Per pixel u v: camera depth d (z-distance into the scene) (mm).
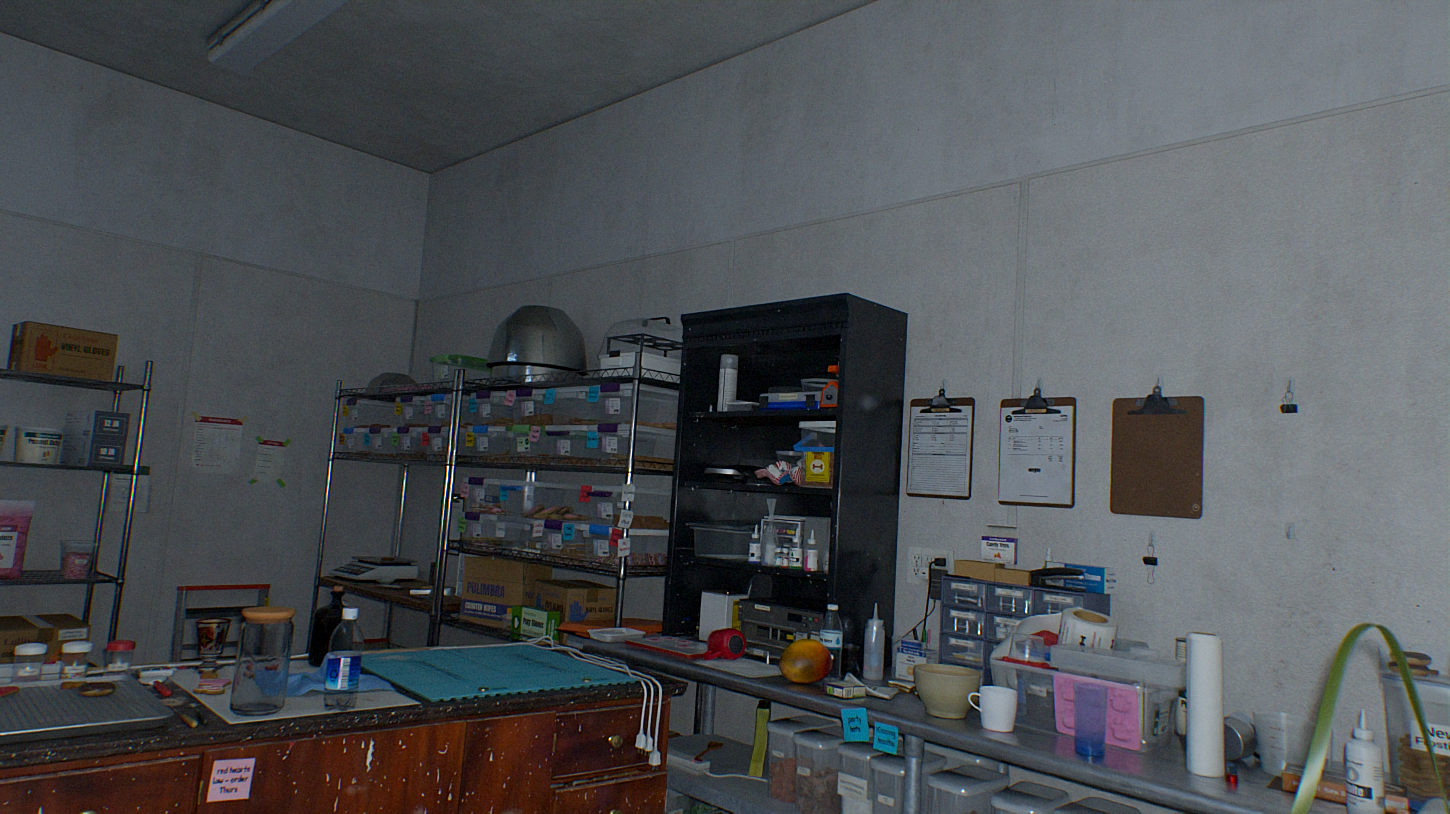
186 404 4641
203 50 4182
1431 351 2155
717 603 3194
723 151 3846
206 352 4710
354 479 5225
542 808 2389
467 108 4584
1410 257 2202
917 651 2735
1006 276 2895
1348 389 2252
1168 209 2585
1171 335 2539
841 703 2390
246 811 1956
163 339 4578
